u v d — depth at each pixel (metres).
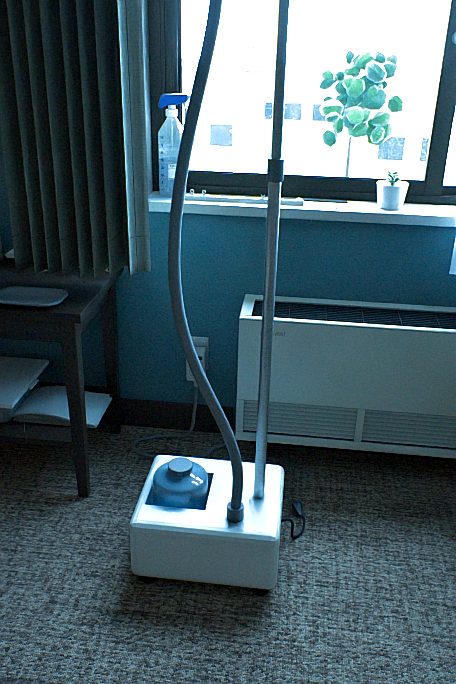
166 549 1.569
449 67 1.818
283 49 1.212
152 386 2.236
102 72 1.565
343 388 1.908
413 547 1.786
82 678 1.406
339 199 1.997
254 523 1.562
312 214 1.890
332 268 1.987
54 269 1.787
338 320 1.854
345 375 1.889
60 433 1.926
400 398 1.899
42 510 1.889
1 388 1.971
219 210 1.918
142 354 2.189
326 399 1.930
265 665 1.444
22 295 1.763
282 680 1.412
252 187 2.014
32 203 1.709
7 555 1.726
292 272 2.007
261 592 1.615
